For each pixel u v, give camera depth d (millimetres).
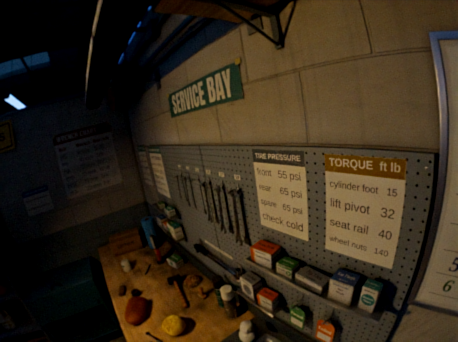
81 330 1501
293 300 737
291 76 545
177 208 1423
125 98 1487
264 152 667
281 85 579
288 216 656
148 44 1236
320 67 473
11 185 1328
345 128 471
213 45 751
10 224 1316
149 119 1508
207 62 808
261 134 693
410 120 346
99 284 1645
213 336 915
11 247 1287
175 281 1336
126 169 2090
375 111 403
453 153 276
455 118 258
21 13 1412
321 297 511
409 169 352
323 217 555
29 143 1430
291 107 576
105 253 1803
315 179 547
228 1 406
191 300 1193
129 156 2098
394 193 388
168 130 1270
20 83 3739
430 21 240
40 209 1533
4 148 1228
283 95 584
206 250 1195
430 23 242
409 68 315
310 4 427
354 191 466
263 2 447
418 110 327
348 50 404
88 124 1795
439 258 321
